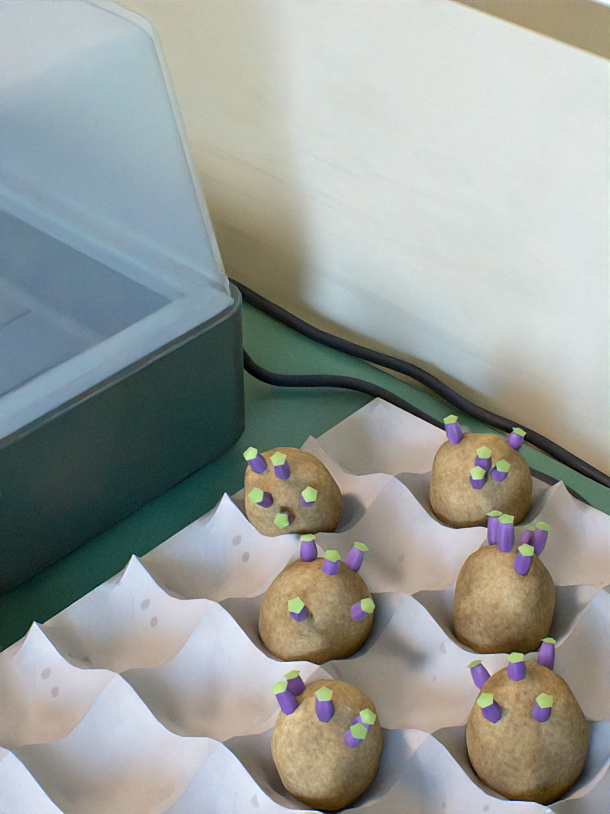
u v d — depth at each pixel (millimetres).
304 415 898
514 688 687
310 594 729
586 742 696
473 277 884
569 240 835
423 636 749
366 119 886
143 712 715
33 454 771
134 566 773
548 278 853
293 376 909
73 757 708
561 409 883
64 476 790
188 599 789
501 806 683
